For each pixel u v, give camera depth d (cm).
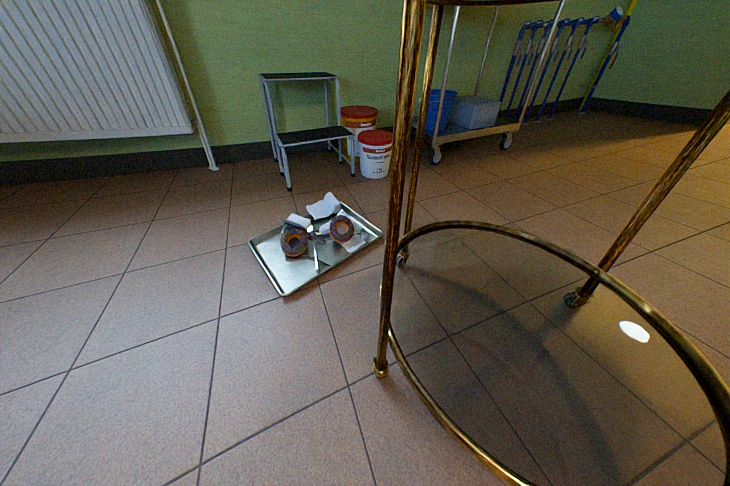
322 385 56.6
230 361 61.0
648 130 203.0
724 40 193.9
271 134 151.5
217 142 150.3
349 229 94.0
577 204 119.0
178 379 58.3
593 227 104.9
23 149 124.7
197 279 81.4
